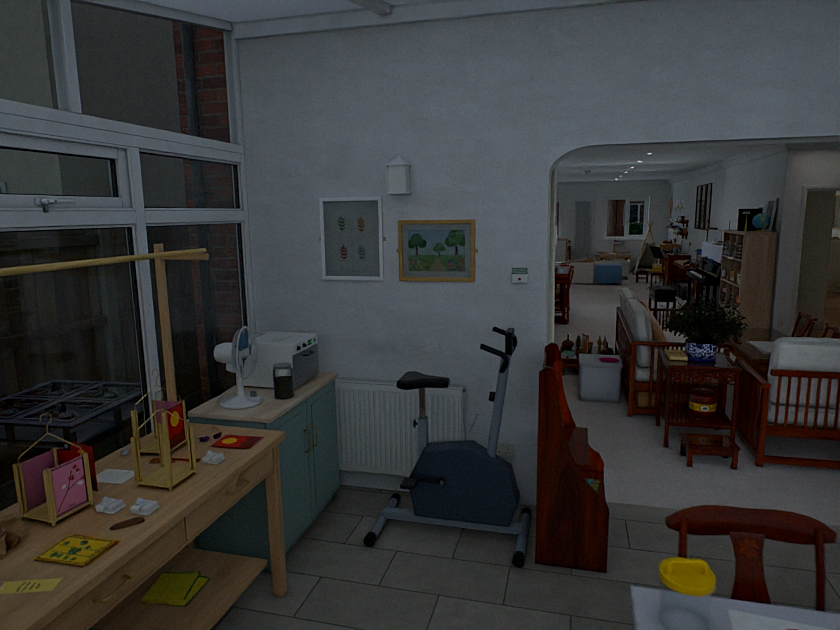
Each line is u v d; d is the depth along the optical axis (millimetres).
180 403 2456
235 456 2358
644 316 4905
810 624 1469
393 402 3534
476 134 3244
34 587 1533
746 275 7581
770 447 4327
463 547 3093
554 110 3121
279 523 2656
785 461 3961
